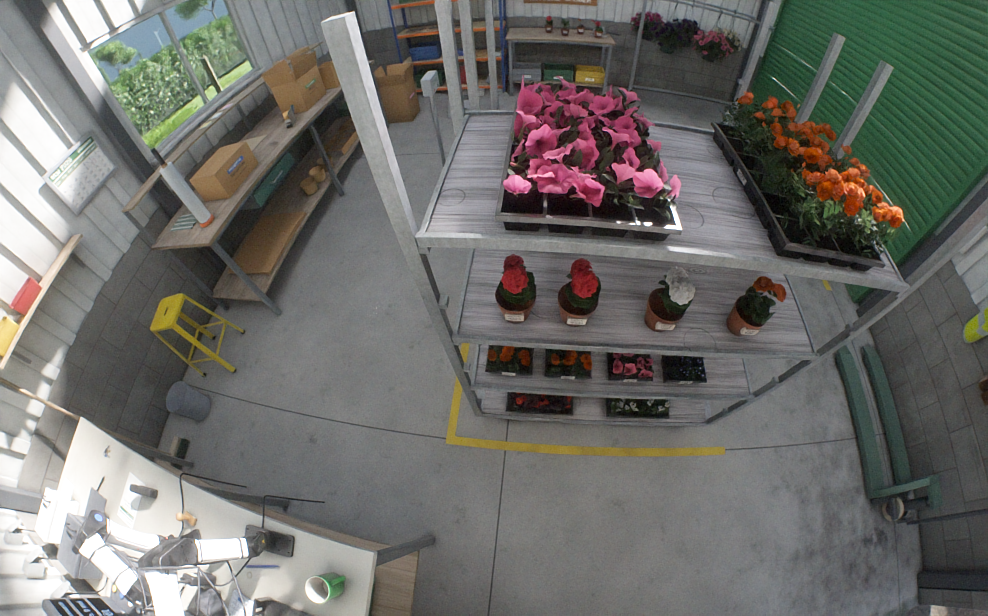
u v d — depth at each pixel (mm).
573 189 613
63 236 1024
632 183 585
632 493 1649
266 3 2166
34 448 793
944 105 1002
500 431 1879
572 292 883
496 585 1431
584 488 1685
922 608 830
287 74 2128
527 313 980
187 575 616
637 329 994
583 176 568
